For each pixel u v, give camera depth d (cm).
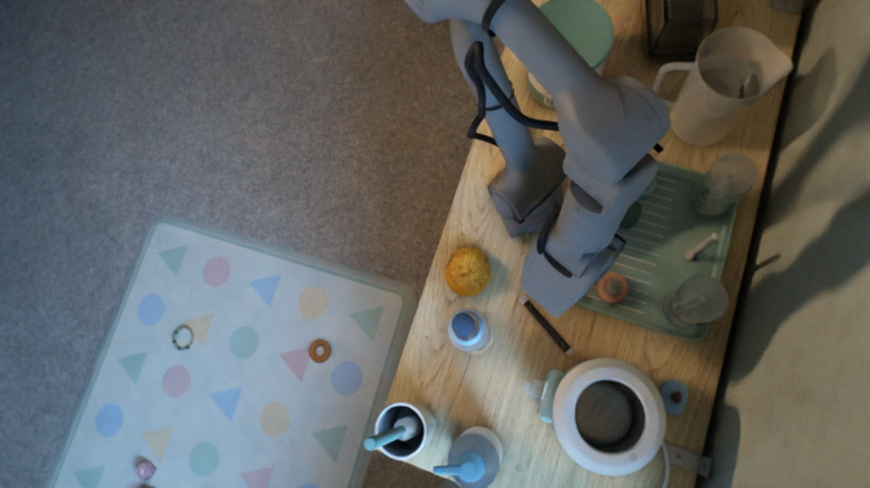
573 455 70.0
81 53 228.3
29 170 218.3
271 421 179.6
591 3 84.8
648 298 85.2
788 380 64.0
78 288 202.6
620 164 46.3
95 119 219.3
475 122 67.5
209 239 198.3
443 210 188.6
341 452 174.0
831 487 50.1
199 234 199.4
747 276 87.4
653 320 84.4
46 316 201.8
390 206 191.8
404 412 86.8
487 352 87.5
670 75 93.8
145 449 183.6
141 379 189.6
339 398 178.1
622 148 45.8
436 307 90.4
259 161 203.6
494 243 91.5
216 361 187.1
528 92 96.9
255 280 191.9
